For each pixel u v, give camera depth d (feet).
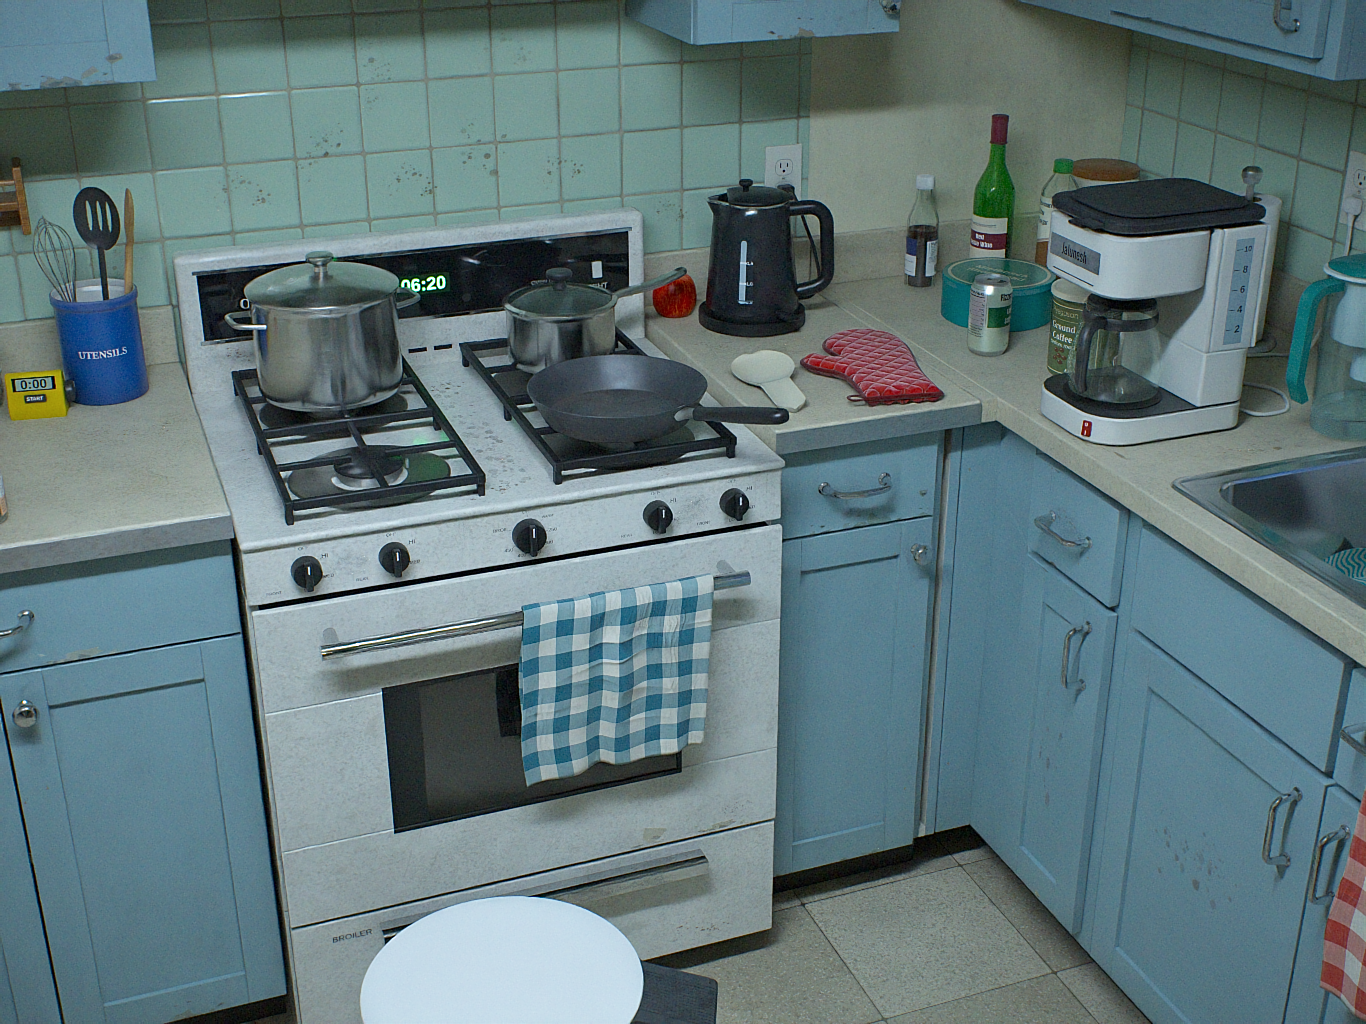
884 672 8.936
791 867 9.201
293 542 7.167
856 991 8.856
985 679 9.210
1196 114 9.778
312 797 7.666
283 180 8.761
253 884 8.028
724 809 8.549
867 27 8.463
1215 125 9.636
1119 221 7.344
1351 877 6.253
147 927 7.944
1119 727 7.915
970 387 8.500
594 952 6.113
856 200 10.007
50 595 7.124
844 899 9.554
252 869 7.994
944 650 9.072
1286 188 9.163
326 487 7.613
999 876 9.742
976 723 9.363
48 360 8.629
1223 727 7.163
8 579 7.033
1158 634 7.505
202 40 8.356
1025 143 10.268
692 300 9.486
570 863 8.334
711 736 8.340
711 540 7.895
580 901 8.323
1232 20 7.790
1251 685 6.941
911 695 9.030
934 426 8.286
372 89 8.743
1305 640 6.583
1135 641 7.683
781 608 8.503
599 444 8.062
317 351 7.999
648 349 9.316
